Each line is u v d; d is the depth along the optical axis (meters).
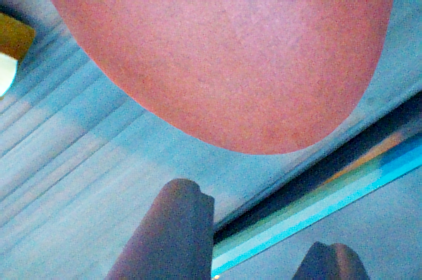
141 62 0.158
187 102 0.164
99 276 0.241
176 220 0.058
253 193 0.230
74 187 0.231
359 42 0.163
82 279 0.242
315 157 0.226
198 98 0.162
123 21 0.154
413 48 0.213
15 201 0.233
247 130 0.169
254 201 0.231
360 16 0.160
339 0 0.155
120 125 0.223
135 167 0.228
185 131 0.177
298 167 0.227
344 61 0.163
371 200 0.218
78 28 0.163
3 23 0.203
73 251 0.238
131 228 0.235
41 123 0.224
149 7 0.150
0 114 0.223
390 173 0.215
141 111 0.222
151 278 0.051
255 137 0.171
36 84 0.220
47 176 0.230
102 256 0.239
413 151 0.214
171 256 0.054
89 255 0.239
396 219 0.219
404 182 0.215
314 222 0.221
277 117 0.166
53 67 0.218
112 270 0.052
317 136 0.178
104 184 0.230
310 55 0.158
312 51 0.157
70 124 0.224
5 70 0.201
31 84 0.220
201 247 0.058
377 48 0.171
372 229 0.221
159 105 0.168
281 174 0.227
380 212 0.219
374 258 0.224
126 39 0.156
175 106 0.166
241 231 0.230
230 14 0.149
